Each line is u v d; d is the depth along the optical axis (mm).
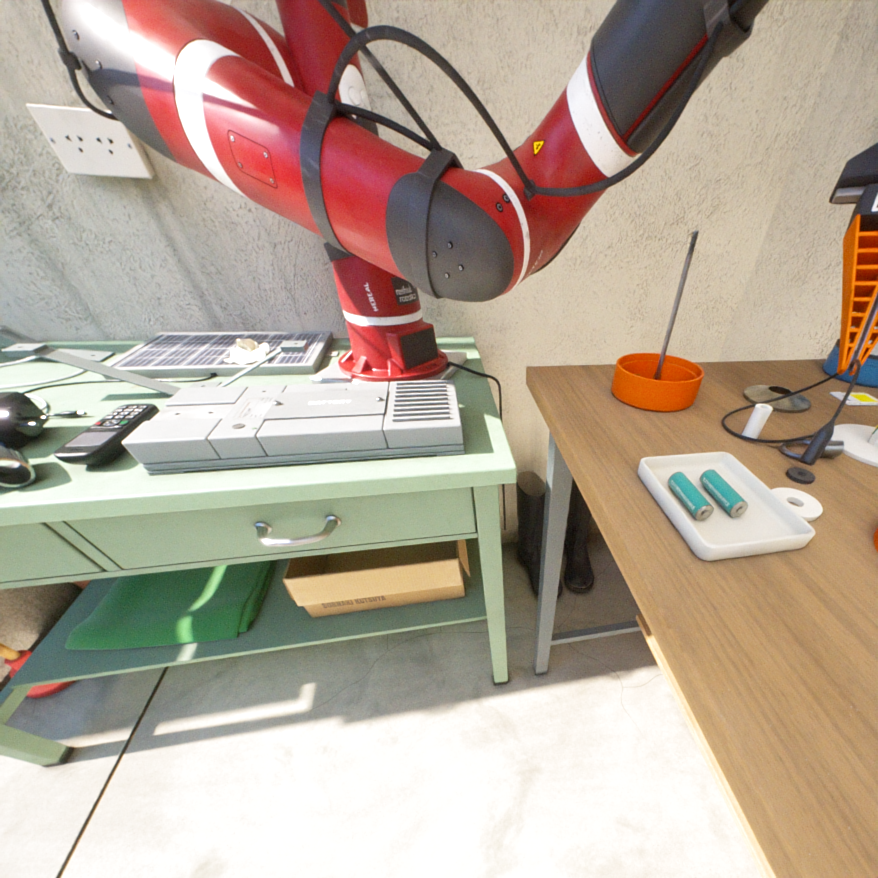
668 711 1046
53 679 822
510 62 635
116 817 819
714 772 756
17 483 426
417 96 640
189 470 462
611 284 909
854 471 348
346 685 1054
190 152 376
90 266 705
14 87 556
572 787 902
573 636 988
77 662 851
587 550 1493
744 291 984
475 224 346
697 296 971
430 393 547
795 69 711
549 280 876
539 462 1247
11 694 812
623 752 964
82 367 555
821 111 740
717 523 278
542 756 948
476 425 592
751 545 246
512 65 638
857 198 319
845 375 516
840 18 676
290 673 1071
